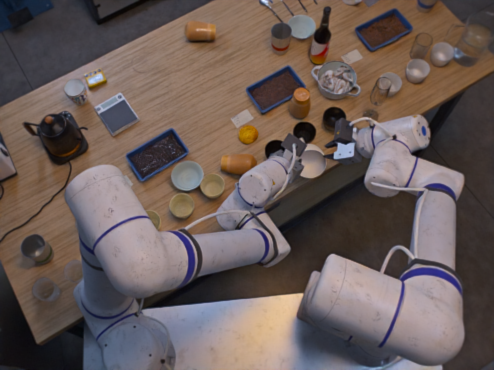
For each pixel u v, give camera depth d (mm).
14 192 1902
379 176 1419
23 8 3236
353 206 2865
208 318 1808
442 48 2065
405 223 2822
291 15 2186
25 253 1725
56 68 3254
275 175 1520
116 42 3322
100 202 1065
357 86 1996
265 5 2209
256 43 2135
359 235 2801
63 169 1934
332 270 991
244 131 1939
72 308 1737
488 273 2709
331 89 1994
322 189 2601
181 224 1842
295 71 2079
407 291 982
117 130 1970
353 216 2843
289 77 2046
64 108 2035
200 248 1180
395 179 1414
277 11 2196
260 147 1953
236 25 2172
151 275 1026
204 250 1205
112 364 1485
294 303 1822
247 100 2032
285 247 1528
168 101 2038
